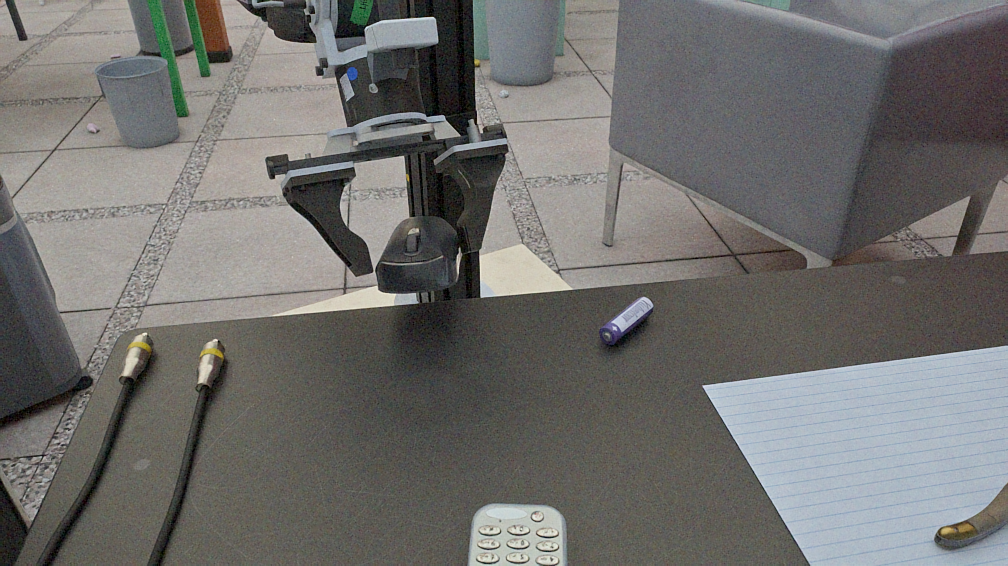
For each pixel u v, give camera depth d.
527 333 0.529
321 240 2.137
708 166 1.664
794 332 0.528
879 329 0.531
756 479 0.416
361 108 0.502
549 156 2.619
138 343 0.498
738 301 0.560
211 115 2.959
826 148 1.397
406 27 0.448
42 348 1.481
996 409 0.461
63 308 1.860
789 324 0.536
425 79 0.718
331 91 3.189
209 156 2.634
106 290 1.926
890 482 0.413
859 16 1.832
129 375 0.476
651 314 0.547
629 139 1.861
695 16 1.563
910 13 1.732
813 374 0.489
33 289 1.431
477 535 0.357
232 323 0.540
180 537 0.385
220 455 0.433
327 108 3.020
